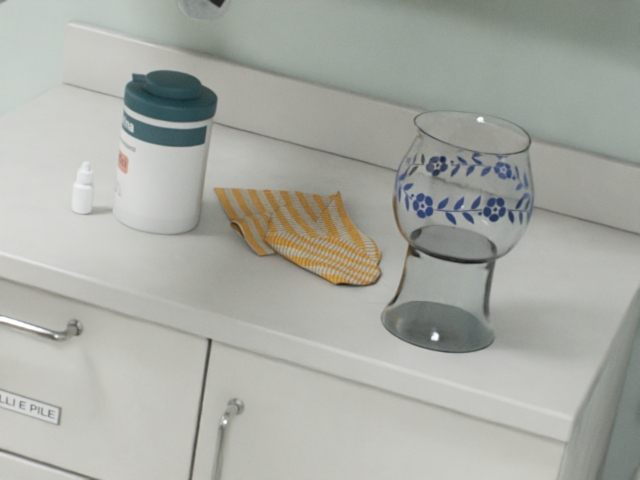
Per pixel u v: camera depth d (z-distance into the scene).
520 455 2.018
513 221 1.998
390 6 2.492
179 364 2.118
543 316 2.180
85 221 2.231
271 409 2.099
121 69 2.626
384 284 2.195
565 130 2.471
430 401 2.003
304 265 2.189
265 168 2.480
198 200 2.244
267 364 2.081
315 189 2.438
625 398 2.570
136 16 2.616
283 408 2.093
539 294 2.236
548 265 2.323
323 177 2.482
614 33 2.407
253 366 2.088
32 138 2.452
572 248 2.386
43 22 2.666
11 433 2.225
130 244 2.189
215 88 2.590
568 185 2.471
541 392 1.999
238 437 2.125
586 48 2.425
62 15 2.653
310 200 2.390
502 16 2.447
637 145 2.446
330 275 2.170
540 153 2.469
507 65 2.467
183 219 2.232
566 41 2.431
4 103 2.731
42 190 2.298
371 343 2.045
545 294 2.239
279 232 2.221
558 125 2.472
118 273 2.111
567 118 2.465
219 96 2.592
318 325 2.066
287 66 2.568
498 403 1.978
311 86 2.543
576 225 2.462
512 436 2.013
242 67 2.568
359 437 2.074
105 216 2.254
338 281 2.164
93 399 2.171
